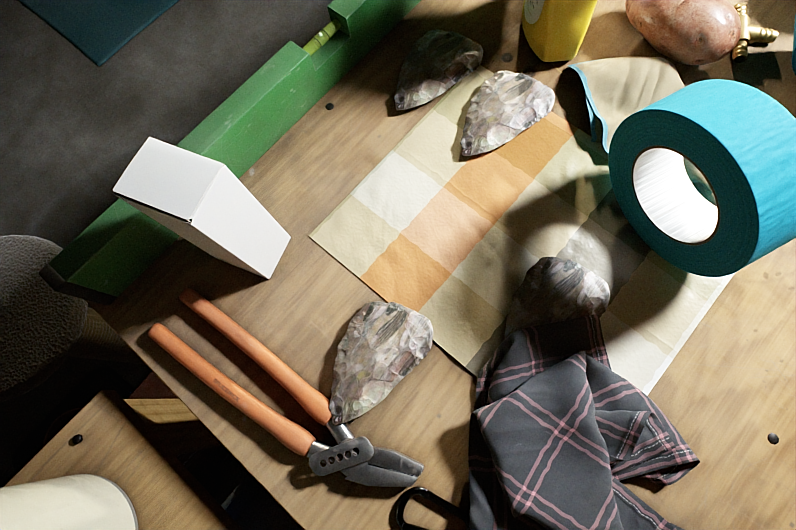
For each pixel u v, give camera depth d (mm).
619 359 367
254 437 361
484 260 393
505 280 388
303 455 346
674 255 363
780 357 363
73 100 1384
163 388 741
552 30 412
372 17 435
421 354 367
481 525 322
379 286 392
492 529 322
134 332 389
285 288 396
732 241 300
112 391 427
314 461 341
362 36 441
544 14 409
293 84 406
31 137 1351
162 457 398
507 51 459
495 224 403
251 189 425
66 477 372
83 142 1338
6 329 633
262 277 399
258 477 352
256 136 410
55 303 641
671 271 386
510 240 398
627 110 419
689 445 347
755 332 369
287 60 395
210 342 384
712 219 355
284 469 353
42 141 1345
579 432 326
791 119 273
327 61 423
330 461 343
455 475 347
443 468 349
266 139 424
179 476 393
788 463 341
